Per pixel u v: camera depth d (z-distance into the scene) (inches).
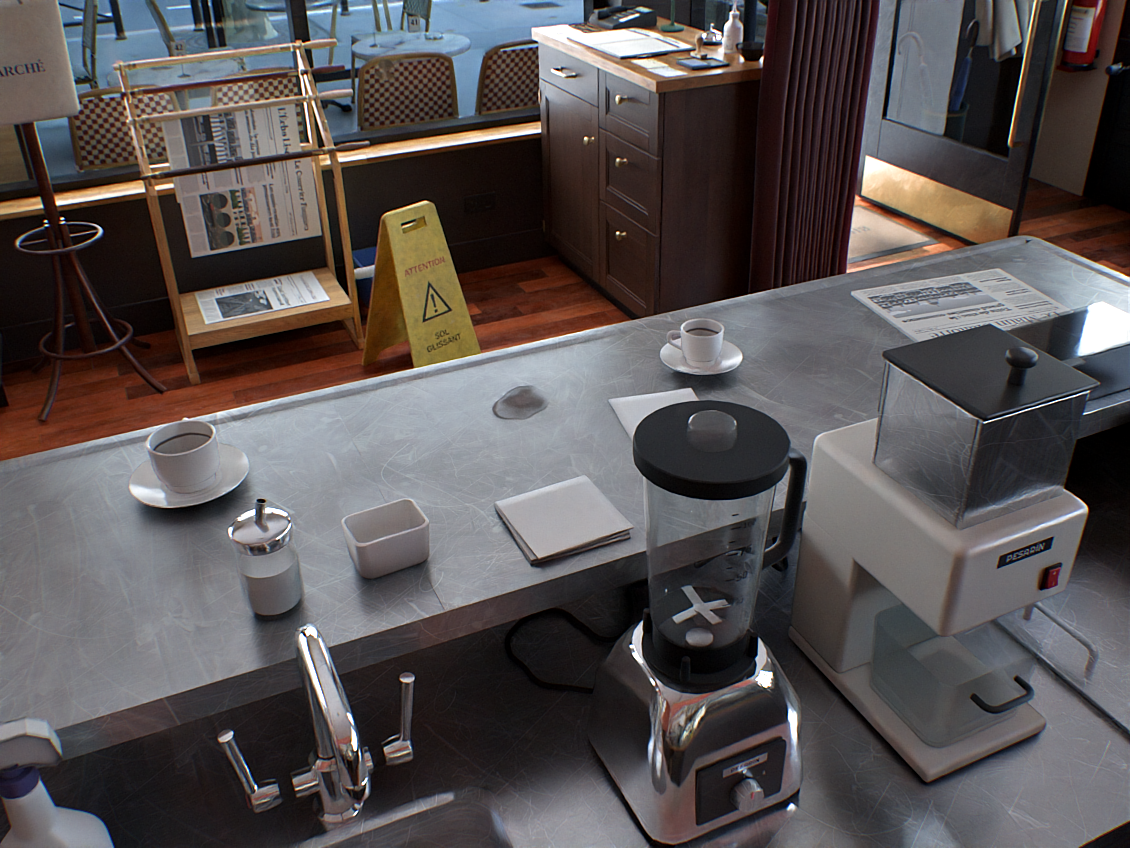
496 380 59.42
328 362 154.01
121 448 54.04
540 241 184.69
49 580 44.91
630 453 52.60
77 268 139.73
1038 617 51.41
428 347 143.77
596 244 163.28
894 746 44.60
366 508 49.03
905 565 41.05
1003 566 39.32
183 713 39.63
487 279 178.96
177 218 157.60
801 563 48.17
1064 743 45.02
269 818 42.65
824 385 58.12
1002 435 37.18
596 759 44.97
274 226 146.01
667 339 59.76
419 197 172.19
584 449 53.01
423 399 57.74
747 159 145.14
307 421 55.98
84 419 141.32
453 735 46.29
